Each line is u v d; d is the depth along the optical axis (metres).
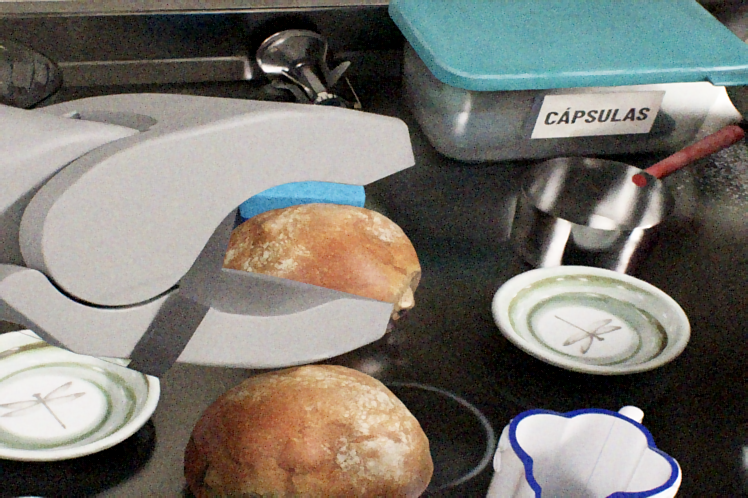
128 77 0.903
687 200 0.841
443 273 0.751
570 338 0.699
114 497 0.587
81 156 0.326
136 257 0.327
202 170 0.334
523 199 0.748
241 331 0.351
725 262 0.785
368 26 0.928
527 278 0.721
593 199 0.806
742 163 0.887
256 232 0.688
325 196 0.763
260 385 0.585
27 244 0.316
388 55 0.949
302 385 0.578
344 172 0.368
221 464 0.561
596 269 0.731
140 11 0.879
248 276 0.408
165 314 0.333
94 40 0.886
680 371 0.696
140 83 0.905
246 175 0.343
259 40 0.916
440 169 0.846
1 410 0.616
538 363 0.692
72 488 0.590
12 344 0.641
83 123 0.329
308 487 0.552
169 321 0.334
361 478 0.555
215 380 0.658
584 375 0.687
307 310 0.367
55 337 0.318
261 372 0.666
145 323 0.332
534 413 0.510
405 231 0.783
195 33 0.900
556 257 0.747
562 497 0.560
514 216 0.772
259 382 0.590
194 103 0.369
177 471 0.604
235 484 0.554
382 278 0.674
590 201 0.807
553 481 0.548
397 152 0.385
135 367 0.332
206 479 0.564
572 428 0.522
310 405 0.566
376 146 0.377
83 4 0.878
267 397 0.574
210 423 0.578
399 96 0.923
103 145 0.328
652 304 0.719
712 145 0.814
